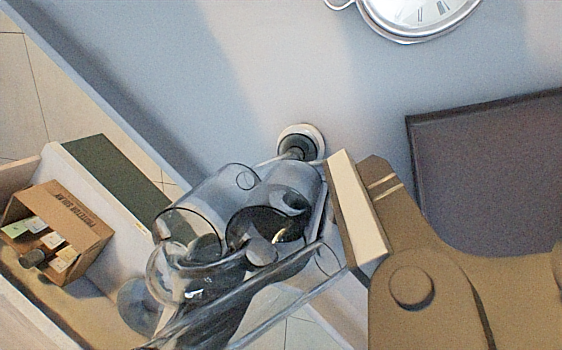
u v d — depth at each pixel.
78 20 0.162
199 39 0.149
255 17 0.138
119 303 1.073
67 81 1.219
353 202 0.054
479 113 0.119
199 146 0.170
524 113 0.115
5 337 0.813
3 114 1.374
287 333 1.382
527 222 0.128
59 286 1.036
